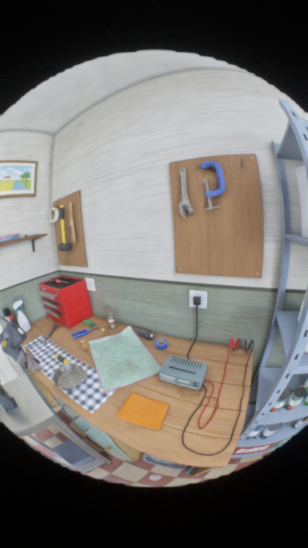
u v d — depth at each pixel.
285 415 0.346
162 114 0.621
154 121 0.651
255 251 0.604
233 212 0.609
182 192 0.653
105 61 0.284
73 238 1.033
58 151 1.012
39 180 1.017
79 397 0.498
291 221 0.514
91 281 1.099
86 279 1.120
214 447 0.277
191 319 0.828
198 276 0.760
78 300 1.069
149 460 0.631
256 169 0.516
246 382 0.515
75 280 1.158
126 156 0.772
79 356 0.748
